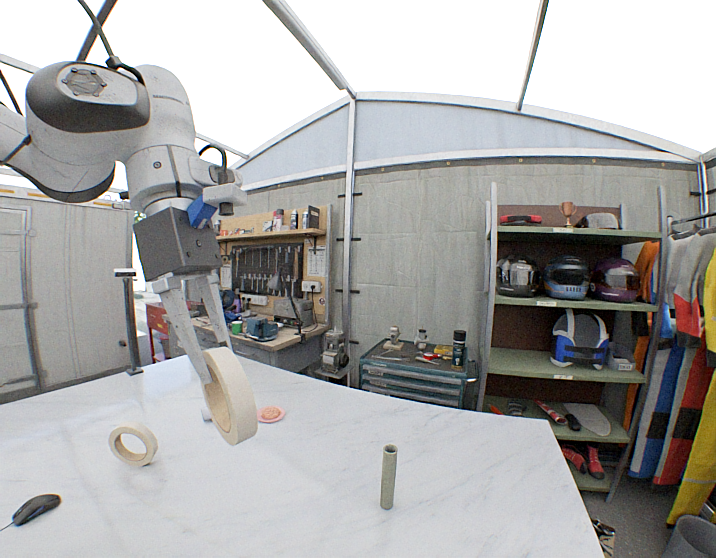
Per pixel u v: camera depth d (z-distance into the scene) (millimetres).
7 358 1220
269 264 2269
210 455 493
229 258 2518
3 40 495
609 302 1053
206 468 450
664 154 1099
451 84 1518
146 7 775
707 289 627
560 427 1151
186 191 231
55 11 551
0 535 147
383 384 1389
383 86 1773
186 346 215
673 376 872
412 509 396
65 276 1719
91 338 1958
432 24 1026
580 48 828
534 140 1465
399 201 1861
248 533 318
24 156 149
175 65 1176
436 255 1797
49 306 1586
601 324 1096
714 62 506
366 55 1422
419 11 960
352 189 1990
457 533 336
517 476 456
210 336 1748
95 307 2007
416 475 489
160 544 256
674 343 874
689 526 539
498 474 471
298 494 422
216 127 1882
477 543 312
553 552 268
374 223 1949
